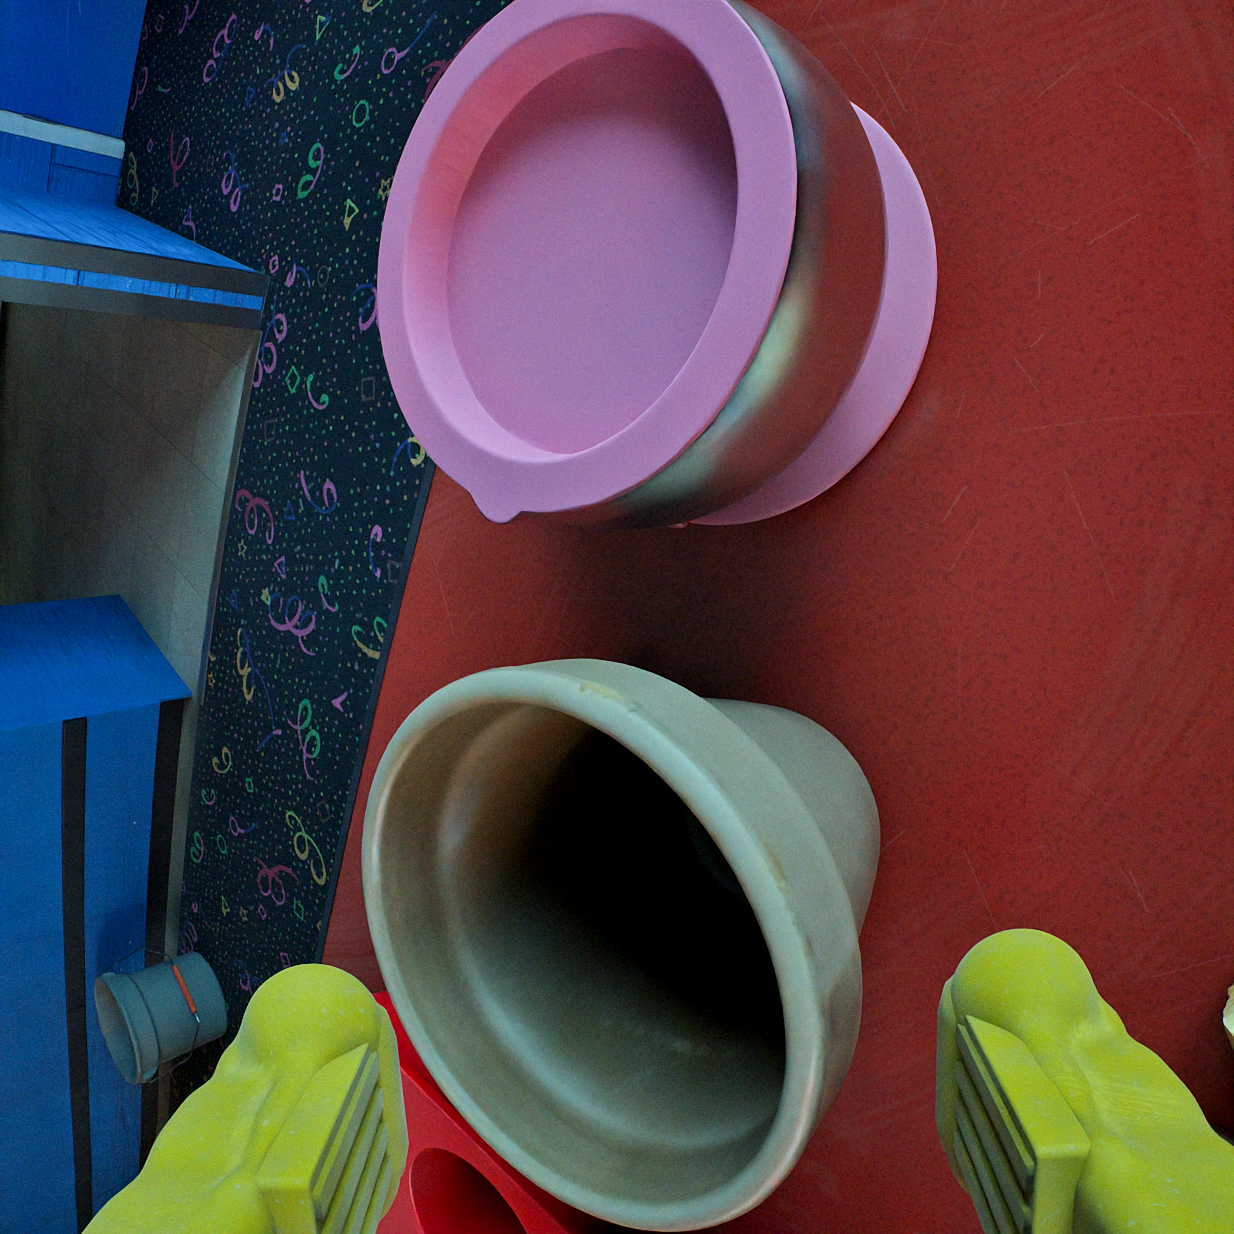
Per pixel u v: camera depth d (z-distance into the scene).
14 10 1.861
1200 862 0.163
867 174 0.151
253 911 2.080
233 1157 0.075
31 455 3.005
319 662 1.725
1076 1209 0.065
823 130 0.140
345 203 1.532
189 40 1.927
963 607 0.193
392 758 0.173
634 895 0.227
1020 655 0.186
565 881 0.217
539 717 0.179
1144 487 0.165
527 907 0.209
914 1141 0.211
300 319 1.660
